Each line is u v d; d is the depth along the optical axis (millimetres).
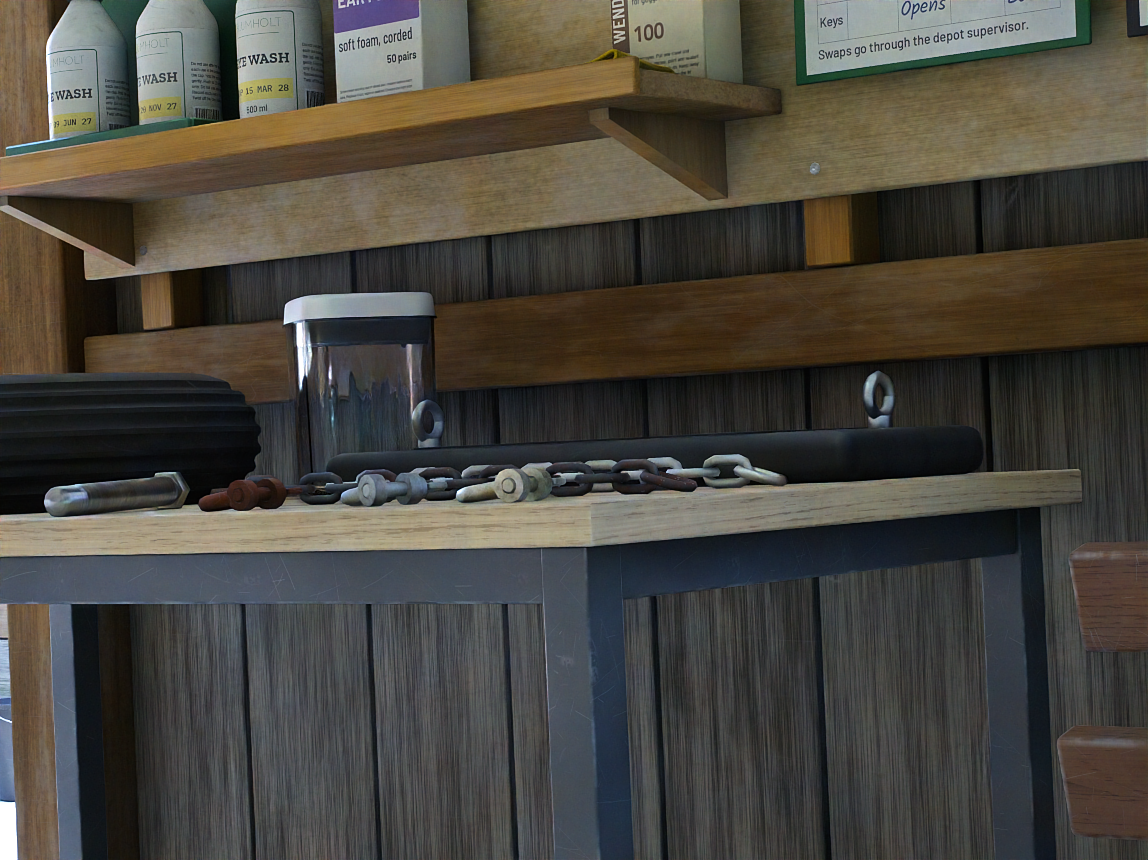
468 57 2053
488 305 2079
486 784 2142
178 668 2363
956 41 1770
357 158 2047
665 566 1380
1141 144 1718
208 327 2276
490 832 2140
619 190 1982
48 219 2236
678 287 1965
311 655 2261
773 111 1881
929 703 1884
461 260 2148
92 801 2246
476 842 2150
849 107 1855
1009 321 1794
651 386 2032
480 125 1879
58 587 1573
